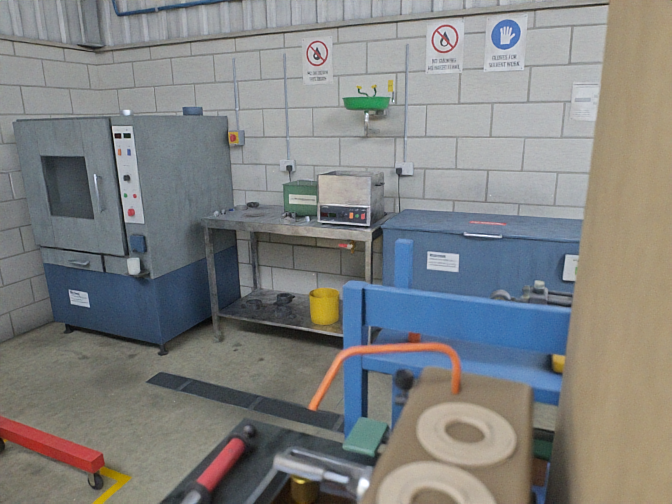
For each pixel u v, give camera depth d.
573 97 2.608
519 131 2.765
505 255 2.402
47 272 3.337
